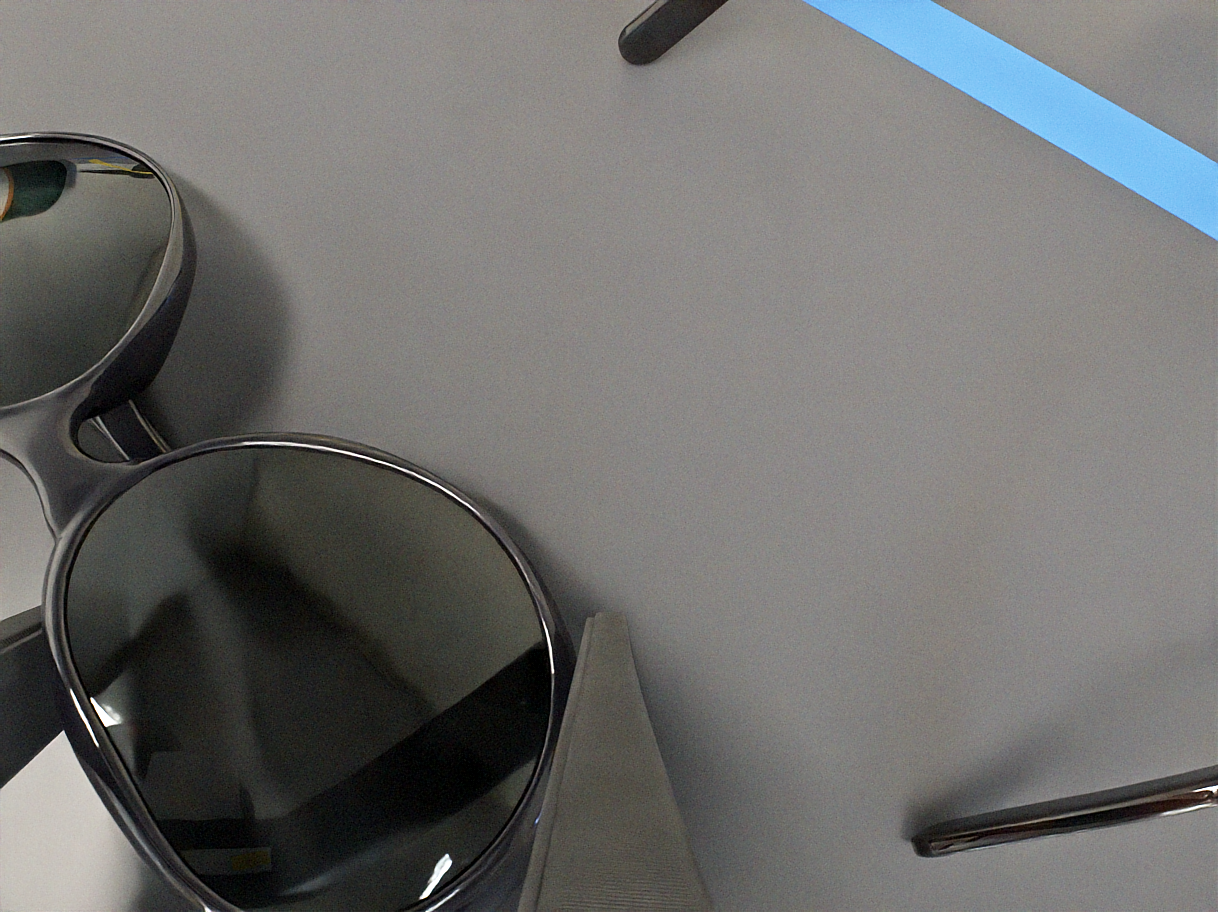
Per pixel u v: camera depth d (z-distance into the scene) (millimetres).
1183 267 158
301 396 137
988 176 162
